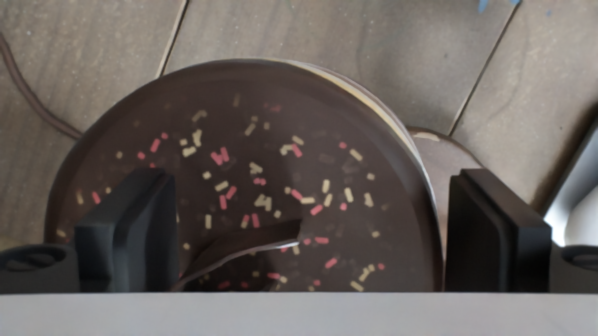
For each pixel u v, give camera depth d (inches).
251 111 5.28
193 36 17.92
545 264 3.89
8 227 19.85
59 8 17.78
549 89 18.08
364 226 5.30
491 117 18.37
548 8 17.41
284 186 5.33
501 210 4.18
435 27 17.66
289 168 5.31
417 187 5.26
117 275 3.93
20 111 18.71
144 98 5.36
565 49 17.73
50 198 5.61
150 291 4.49
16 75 18.16
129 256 3.96
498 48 17.80
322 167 5.28
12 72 18.12
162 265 4.86
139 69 18.24
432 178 18.03
